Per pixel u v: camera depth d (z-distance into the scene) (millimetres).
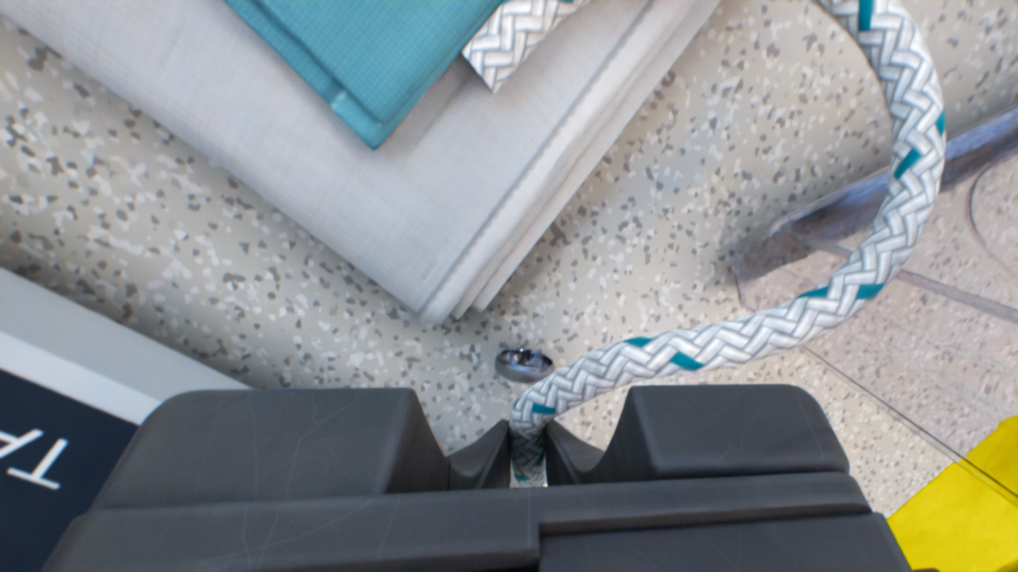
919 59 108
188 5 105
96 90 123
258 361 161
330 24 105
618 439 53
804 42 153
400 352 170
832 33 153
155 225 139
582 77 127
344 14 105
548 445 137
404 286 143
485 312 170
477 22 112
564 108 129
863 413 228
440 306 147
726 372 202
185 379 138
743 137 162
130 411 124
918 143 107
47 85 121
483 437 122
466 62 120
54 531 119
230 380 149
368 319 162
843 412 225
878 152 174
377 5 105
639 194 163
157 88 111
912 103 108
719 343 106
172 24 106
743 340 106
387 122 116
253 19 104
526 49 115
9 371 114
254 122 116
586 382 117
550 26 114
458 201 134
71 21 103
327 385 169
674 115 154
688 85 151
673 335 109
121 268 141
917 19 157
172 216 138
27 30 106
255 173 123
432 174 129
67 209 133
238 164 122
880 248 106
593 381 116
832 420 226
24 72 119
